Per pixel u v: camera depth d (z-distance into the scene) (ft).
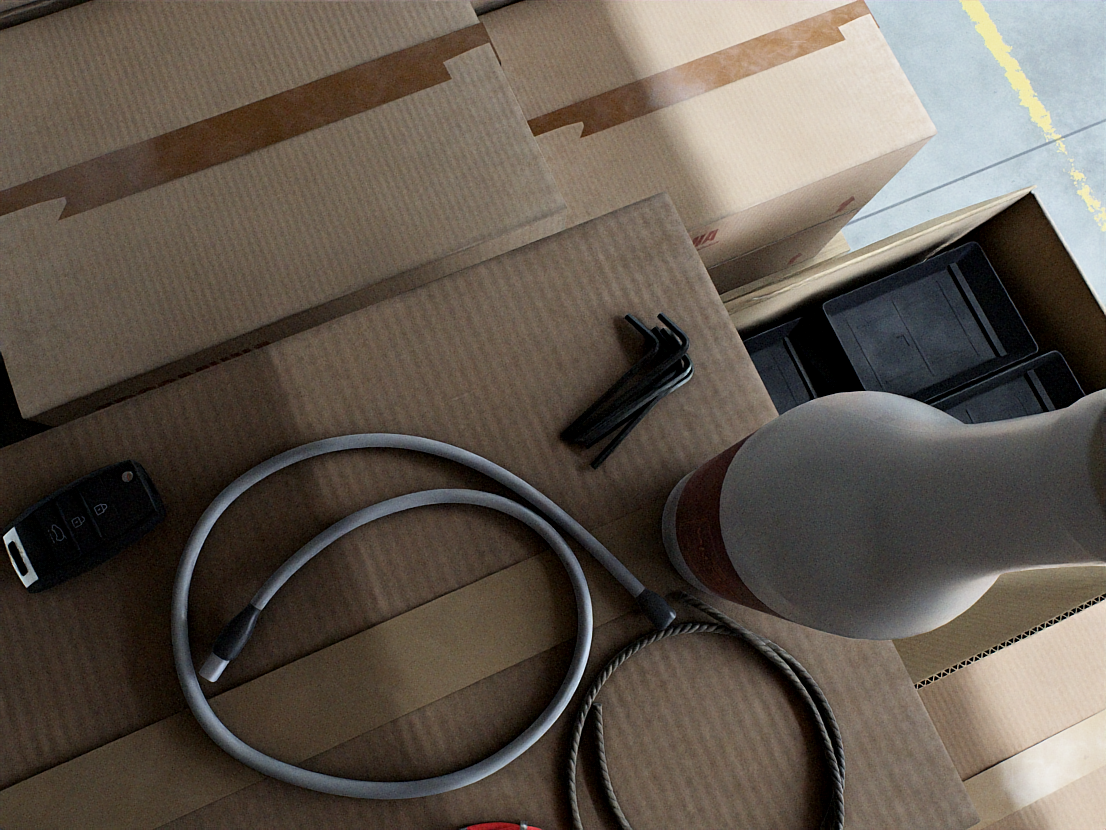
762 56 3.026
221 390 1.310
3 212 2.102
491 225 2.150
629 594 1.259
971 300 3.127
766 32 3.053
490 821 1.184
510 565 1.264
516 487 1.267
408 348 1.337
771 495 0.710
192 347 2.046
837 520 0.637
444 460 1.298
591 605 1.240
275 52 2.238
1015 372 2.909
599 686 1.217
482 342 1.344
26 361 2.020
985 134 4.975
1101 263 4.811
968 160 4.931
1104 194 4.914
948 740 2.483
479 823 1.183
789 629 1.259
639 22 3.042
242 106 2.196
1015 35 5.142
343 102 2.210
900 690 1.246
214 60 2.225
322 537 1.240
